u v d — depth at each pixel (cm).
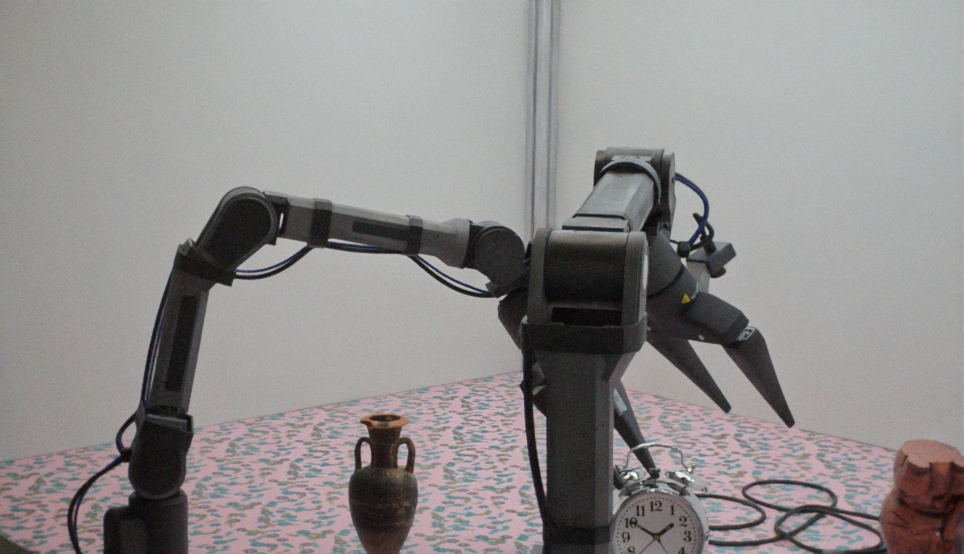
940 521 169.8
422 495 199.5
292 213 163.8
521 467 213.9
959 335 217.4
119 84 217.0
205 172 228.4
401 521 164.0
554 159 272.6
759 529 187.6
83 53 212.7
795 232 236.5
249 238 161.5
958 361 217.9
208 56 226.4
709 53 245.8
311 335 245.5
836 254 231.4
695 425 240.2
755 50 239.1
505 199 271.1
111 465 164.5
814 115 232.1
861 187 227.1
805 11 231.7
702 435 233.9
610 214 120.1
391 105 251.0
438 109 258.0
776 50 236.2
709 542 181.2
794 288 237.6
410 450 165.2
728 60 243.1
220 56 227.8
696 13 247.0
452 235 167.7
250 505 193.8
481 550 177.8
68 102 212.1
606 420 113.9
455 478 207.8
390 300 255.9
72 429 218.5
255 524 186.0
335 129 243.9
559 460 114.9
